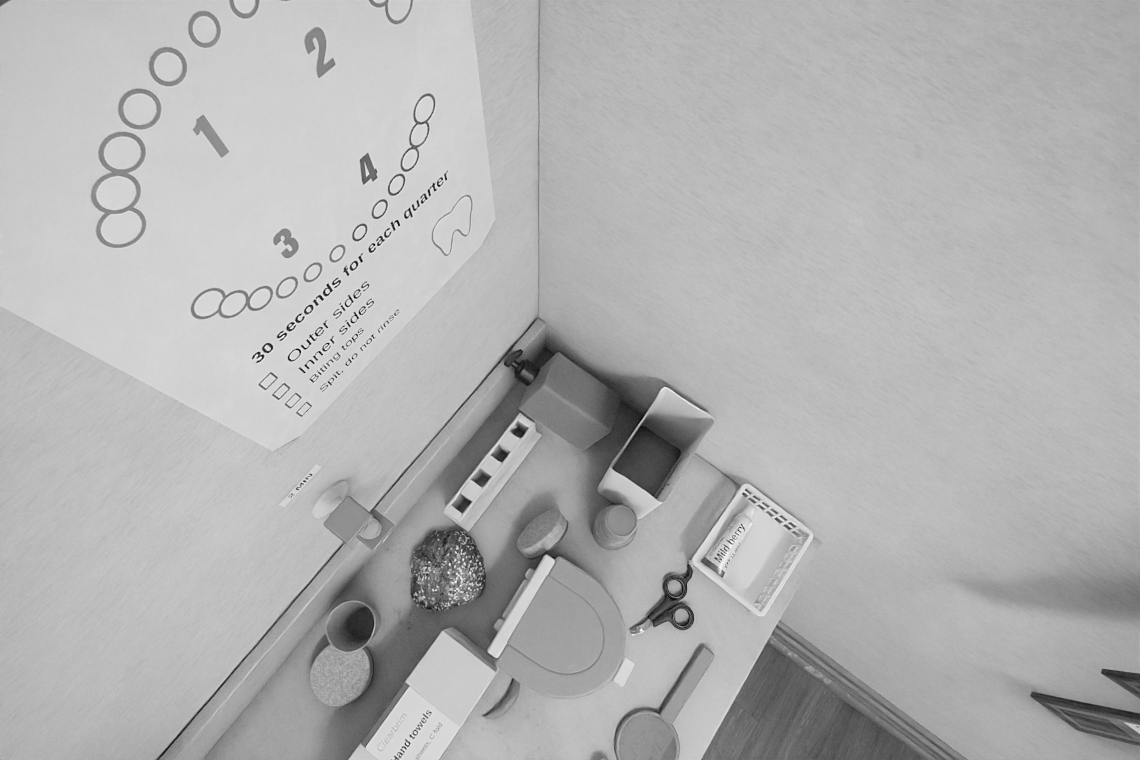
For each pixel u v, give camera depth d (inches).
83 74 8.57
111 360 11.93
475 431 36.82
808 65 13.39
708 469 37.23
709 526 36.03
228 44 10.07
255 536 22.07
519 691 32.39
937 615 33.85
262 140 11.80
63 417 11.88
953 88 11.92
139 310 11.78
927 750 58.44
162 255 11.46
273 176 12.57
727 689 33.03
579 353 36.54
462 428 33.93
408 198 17.17
